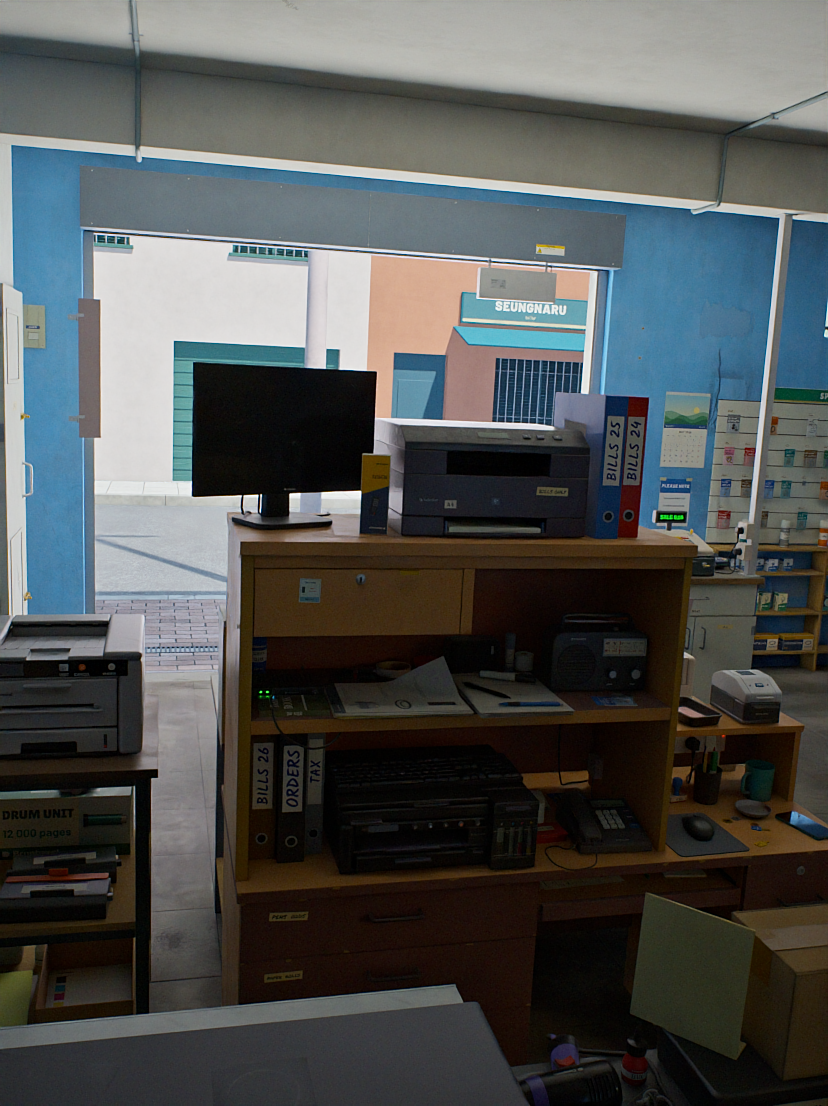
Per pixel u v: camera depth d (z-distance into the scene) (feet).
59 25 10.898
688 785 9.244
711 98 12.473
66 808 8.800
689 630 15.549
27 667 7.539
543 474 7.429
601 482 7.439
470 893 7.418
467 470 7.551
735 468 21.088
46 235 17.325
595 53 11.007
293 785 7.324
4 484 14.406
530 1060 8.864
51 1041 3.090
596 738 8.998
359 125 13.010
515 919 7.545
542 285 19.171
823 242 20.721
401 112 13.103
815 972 4.132
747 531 15.641
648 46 10.693
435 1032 3.151
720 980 4.355
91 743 7.749
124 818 8.919
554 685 7.885
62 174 17.214
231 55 11.690
